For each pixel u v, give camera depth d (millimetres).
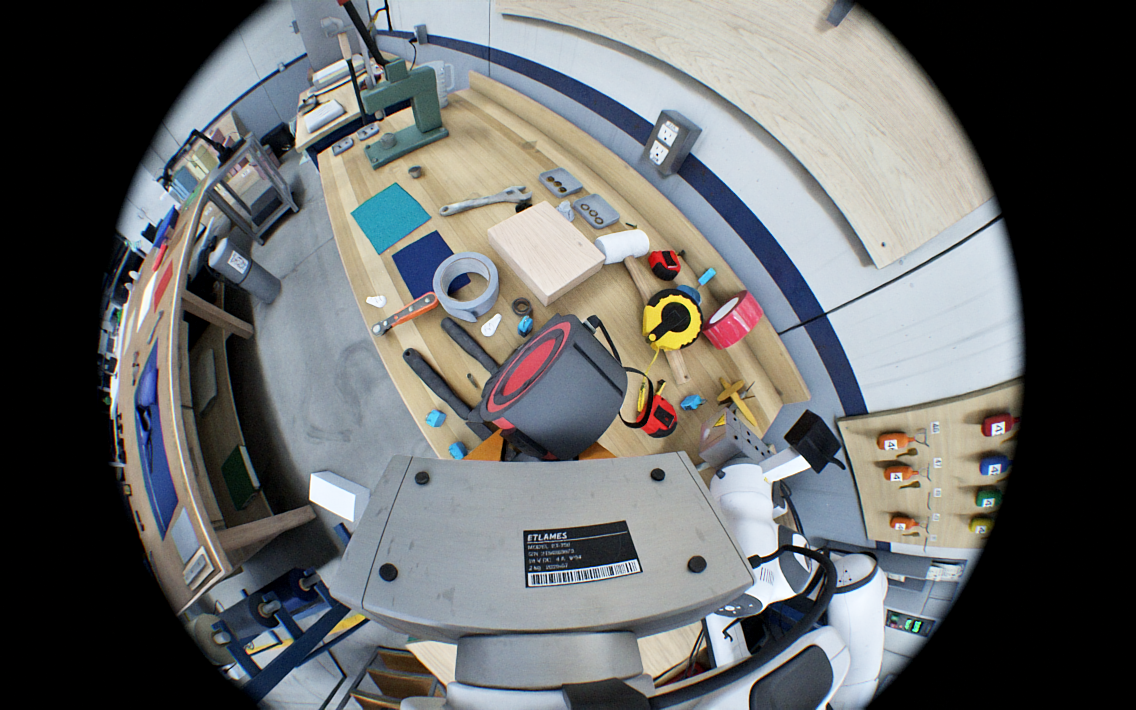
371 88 325
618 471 102
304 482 990
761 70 160
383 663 719
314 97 724
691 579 57
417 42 582
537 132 611
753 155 288
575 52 354
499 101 627
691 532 73
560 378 120
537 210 472
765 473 252
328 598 554
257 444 959
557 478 99
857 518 370
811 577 261
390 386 1223
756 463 290
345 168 503
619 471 102
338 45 670
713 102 270
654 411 409
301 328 1198
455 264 424
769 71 152
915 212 102
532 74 483
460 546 68
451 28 464
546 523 79
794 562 162
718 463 325
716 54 185
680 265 515
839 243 250
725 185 371
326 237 1366
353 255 444
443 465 100
